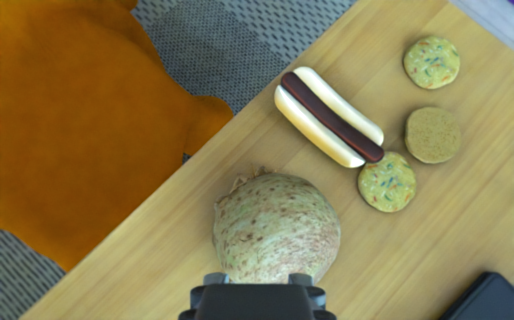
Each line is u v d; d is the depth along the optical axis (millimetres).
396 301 469
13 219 736
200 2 1386
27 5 728
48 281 1168
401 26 550
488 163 510
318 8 1393
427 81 521
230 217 386
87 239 764
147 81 813
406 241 485
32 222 734
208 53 1344
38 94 797
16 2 706
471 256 483
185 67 1330
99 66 818
